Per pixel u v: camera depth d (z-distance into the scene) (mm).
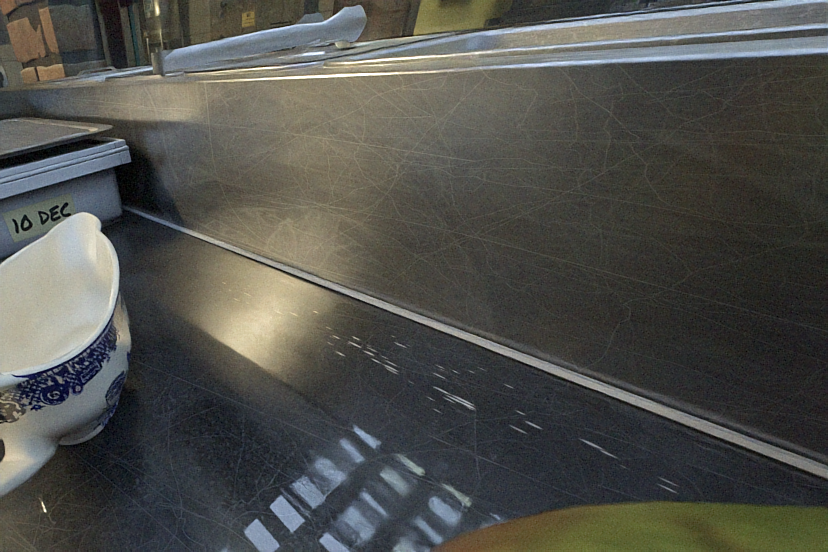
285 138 252
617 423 164
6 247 366
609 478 146
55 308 231
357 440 172
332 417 184
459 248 200
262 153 272
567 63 142
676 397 162
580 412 171
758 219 126
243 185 301
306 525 145
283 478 161
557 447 159
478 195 183
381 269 242
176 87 309
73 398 136
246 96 260
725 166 126
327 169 238
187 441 182
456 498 146
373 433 174
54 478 174
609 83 137
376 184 219
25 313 208
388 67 201
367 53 275
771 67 112
